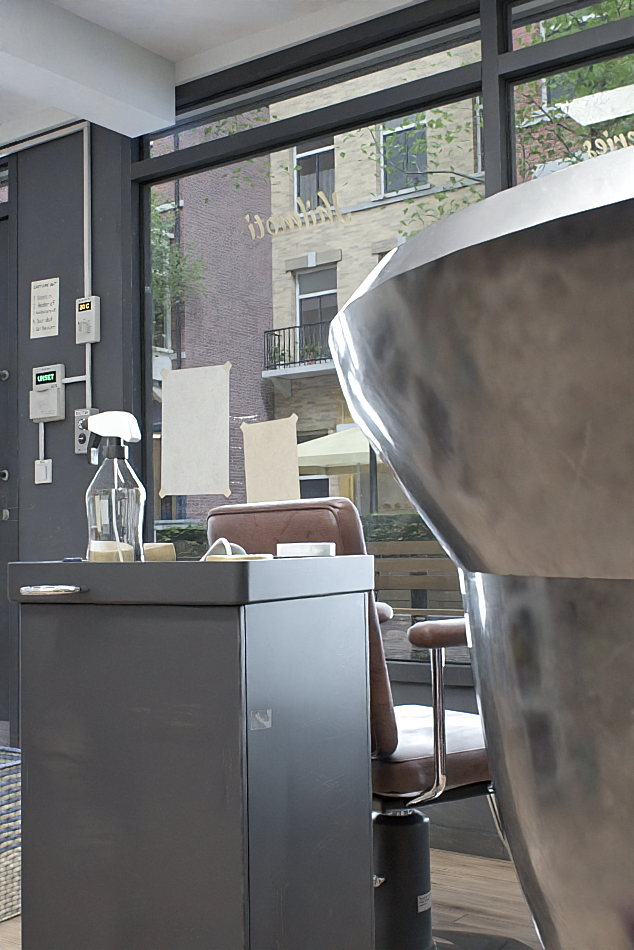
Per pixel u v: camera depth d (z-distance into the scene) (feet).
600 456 0.665
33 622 5.096
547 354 0.650
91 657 4.917
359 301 0.811
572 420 0.665
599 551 0.711
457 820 10.023
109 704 4.856
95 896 4.849
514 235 0.646
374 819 7.151
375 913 7.081
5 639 13.767
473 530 0.831
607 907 0.768
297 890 4.832
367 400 0.863
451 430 0.761
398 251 0.805
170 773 4.678
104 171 12.950
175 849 4.649
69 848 4.933
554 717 0.789
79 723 4.935
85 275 12.966
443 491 0.834
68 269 13.248
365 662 5.477
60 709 4.993
